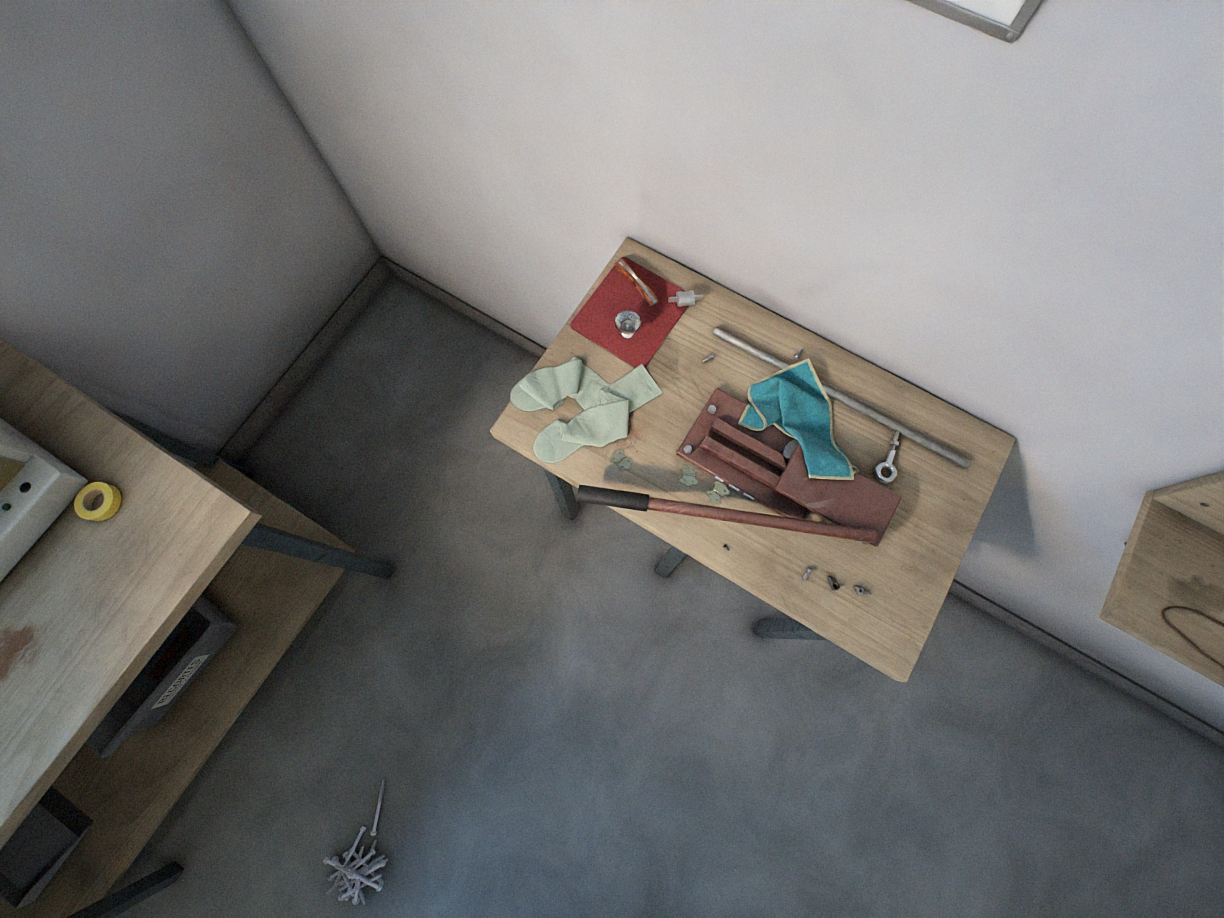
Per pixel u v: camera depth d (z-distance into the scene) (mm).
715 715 1774
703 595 1872
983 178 703
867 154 759
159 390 1612
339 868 1579
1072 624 1600
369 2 1028
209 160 1411
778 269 1036
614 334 1125
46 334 1295
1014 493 1224
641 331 1127
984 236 767
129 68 1180
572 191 1172
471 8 913
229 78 1355
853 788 1715
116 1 1109
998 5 552
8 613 996
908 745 1745
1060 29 547
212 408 1804
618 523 1939
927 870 1656
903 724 1762
